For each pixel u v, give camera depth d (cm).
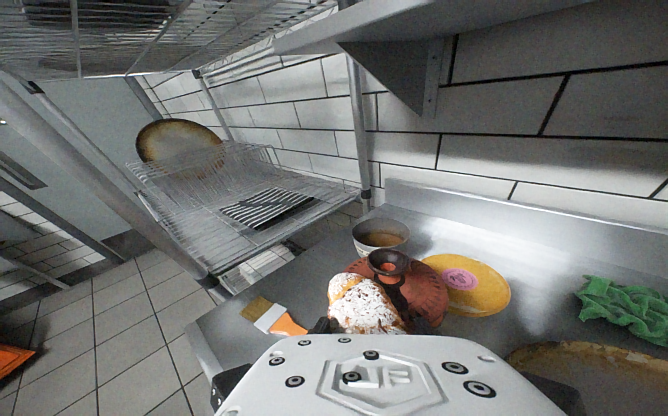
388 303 18.8
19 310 155.8
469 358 8.5
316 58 53.2
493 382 7.0
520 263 40.5
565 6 25.1
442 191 51.0
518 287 36.4
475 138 41.4
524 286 36.4
